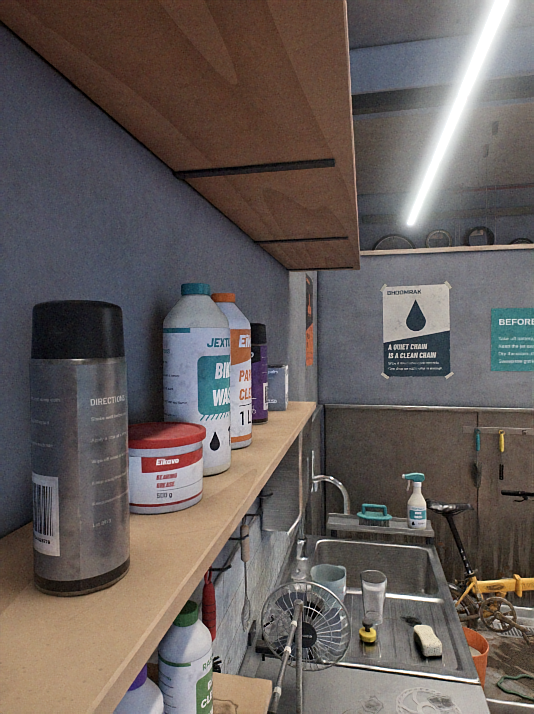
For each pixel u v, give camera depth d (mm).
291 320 2105
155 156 734
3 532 424
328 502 3276
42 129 476
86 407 318
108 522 330
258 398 931
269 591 1592
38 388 319
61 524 317
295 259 1716
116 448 335
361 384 3224
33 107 463
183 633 524
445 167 6160
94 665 253
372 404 3213
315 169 789
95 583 324
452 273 3084
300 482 1420
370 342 3203
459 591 2668
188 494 481
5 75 427
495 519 3059
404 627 1549
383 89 3560
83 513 319
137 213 676
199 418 583
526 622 2972
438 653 1400
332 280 3242
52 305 317
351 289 3218
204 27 425
